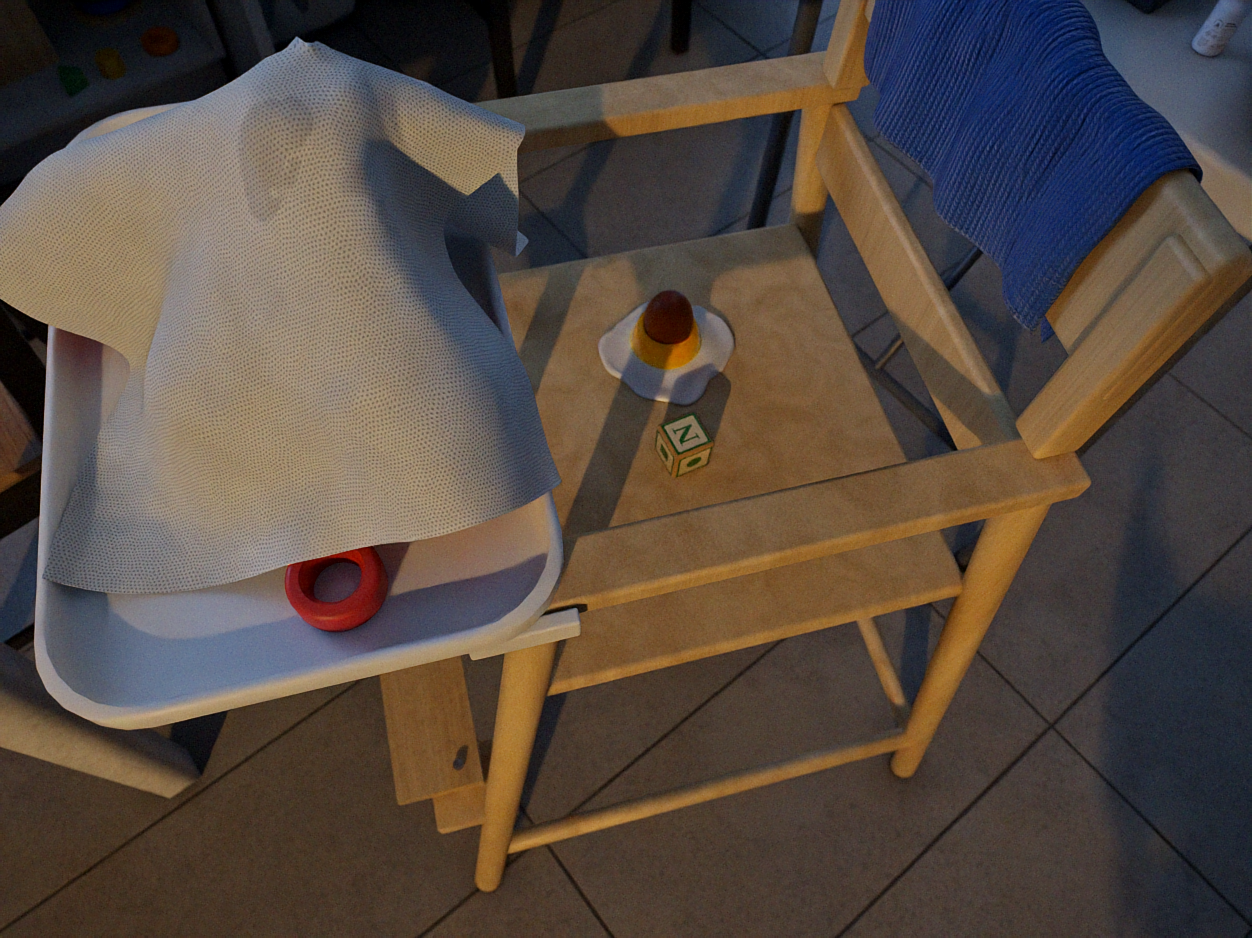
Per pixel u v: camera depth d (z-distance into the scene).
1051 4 0.440
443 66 1.763
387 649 0.432
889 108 0.562
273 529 0.452
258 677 0.425
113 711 0.414
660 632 0.650
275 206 0.394
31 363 0.747
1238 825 1.134
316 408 0.418
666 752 1.154
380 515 0.431
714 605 0.661
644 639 0.647
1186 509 1.347
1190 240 0.385
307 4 1.736
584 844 1.099
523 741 0.649
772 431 0.734
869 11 0.600
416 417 0.410
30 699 0.762
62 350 0.511
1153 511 1.343
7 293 0.466
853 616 0.664
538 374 0.753
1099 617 1.261
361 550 0.449
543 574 0.452
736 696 1.192
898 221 0.632
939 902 1.081
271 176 0.390
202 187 0.410
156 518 0.475
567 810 1.117
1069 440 0.502
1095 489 1.358
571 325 0.778
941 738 1.174
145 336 0.492
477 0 1.550
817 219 0.831
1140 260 0.415
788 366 0.765
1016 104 0.463
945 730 1.179
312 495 0.446
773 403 0.747
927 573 0.678
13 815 1.094
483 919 1.057
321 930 1.046
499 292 0.538
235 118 0.390
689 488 0.706
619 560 0.482
